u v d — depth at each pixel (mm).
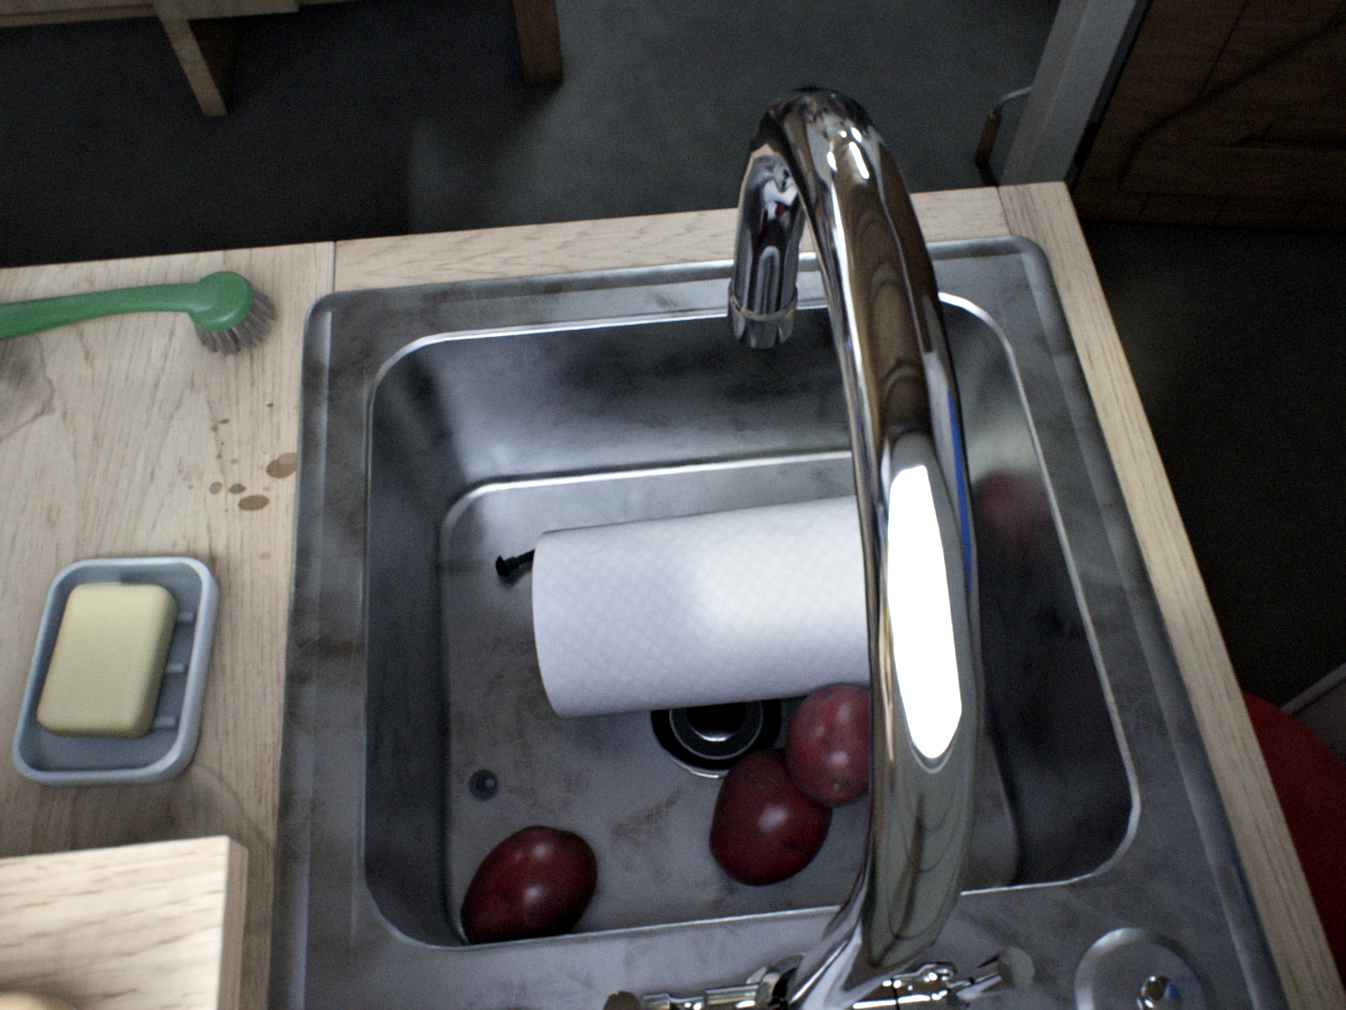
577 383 811
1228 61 1655
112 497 705
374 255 791
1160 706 639
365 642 661
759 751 757
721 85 2121
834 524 720
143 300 727
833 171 255
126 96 2116
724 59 2152
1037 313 763
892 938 274
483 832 779
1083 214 1940
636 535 744
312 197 2001
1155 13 1595
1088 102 1728
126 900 307
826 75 2131
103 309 730
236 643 661
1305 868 1058
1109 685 645
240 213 1986
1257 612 1636
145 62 2156
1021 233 797
